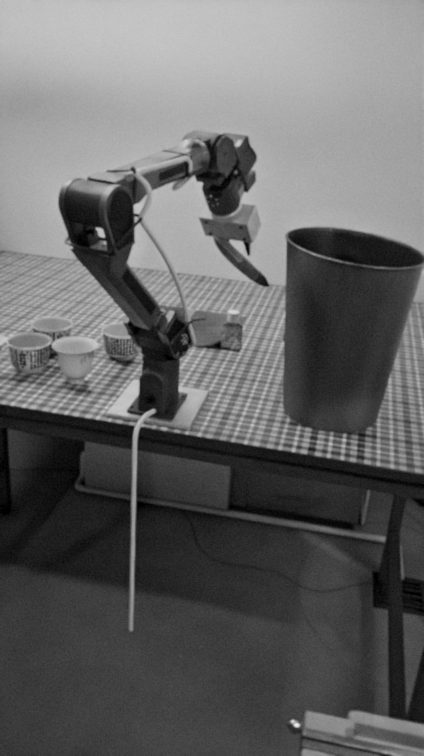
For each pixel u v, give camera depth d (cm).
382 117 171.1
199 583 215.5
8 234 205.1
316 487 240.5
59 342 127.2
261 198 185.1
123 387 127.1
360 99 170.6
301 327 111.6
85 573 216.4
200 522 244.2
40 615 199.0
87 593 208.4
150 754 161.4
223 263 194.3
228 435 113.2
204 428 114.8
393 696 154.2
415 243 180.9
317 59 169.3
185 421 114.7
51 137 191.1
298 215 184.7
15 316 157.4
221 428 115.2
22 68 185.6
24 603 203.0
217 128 180.6
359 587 218.6
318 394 113.5
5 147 195.1
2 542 227.4
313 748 52.0
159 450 116.1
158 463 242.8
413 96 167.9
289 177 181.4
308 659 190.5
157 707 173.3
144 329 114.2
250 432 114.6
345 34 165.9
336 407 113.5
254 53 171.8
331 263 102.8
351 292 102.9
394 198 177.8
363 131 173.3
